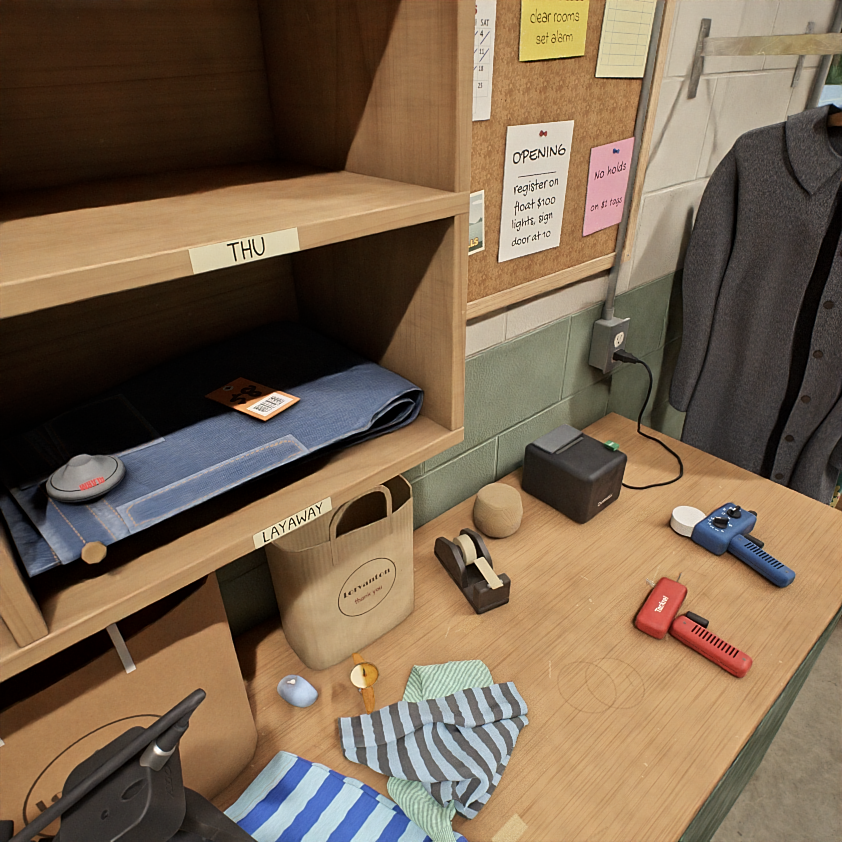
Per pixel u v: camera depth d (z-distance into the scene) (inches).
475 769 28.22
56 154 20.73
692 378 56.11
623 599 38.60
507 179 35.69
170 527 19.05
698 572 40.47
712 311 52.47
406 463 22.37
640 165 44.14
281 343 26.50
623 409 60.60
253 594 36.34
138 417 21.17
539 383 48.15
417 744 29.54
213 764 27.43
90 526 16.34
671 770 29.39
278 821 27.36
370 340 25.61
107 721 22.28
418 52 17.74
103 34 20.26
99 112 21.07
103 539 15.95
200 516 19.48
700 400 56.71
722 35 45.51
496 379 44.04
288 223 15.61
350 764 29.93
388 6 17.97
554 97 35.70
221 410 21.52
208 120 23.52
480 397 43.62
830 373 47.31
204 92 23.03
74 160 21.15
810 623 36.72
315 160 23.84
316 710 32.44
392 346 24.49
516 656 35.11
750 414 53.09
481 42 30.50
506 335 42.69
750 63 49.87
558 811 27.90
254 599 36.57
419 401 23.84
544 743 30.65
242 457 18.90
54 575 17.36
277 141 25.48
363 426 20.79
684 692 32.94
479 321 40.10
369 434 23.26
